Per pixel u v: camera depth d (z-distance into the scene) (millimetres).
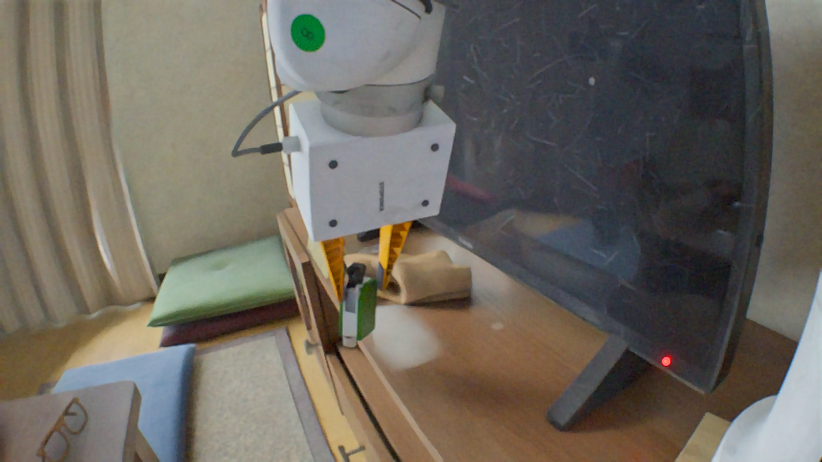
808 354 108
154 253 1677
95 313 1489
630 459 252
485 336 450
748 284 204
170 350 1094
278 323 1339
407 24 167
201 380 1046
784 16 243
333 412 921
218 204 1756
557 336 426
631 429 280
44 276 1320
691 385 244
